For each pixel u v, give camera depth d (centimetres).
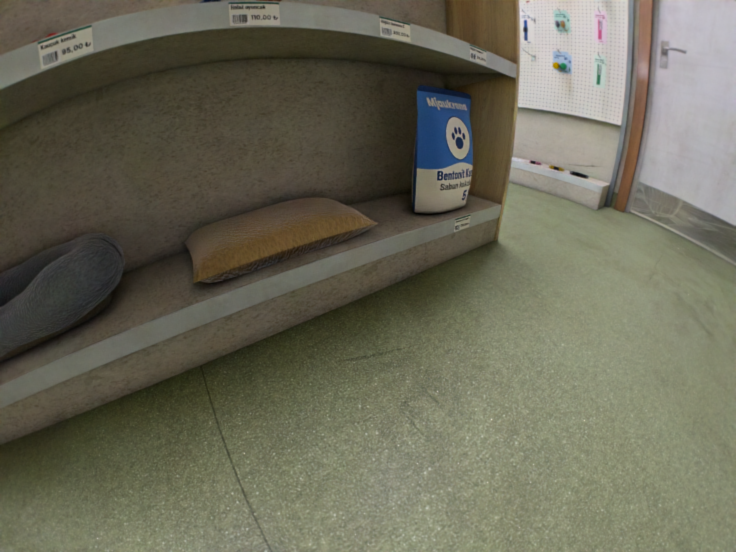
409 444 31.9
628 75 77.6
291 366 43.7
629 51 69.6
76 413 32.6
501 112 61.4
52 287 27.0
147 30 18.4
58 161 31.9
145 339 35.8
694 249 79.0
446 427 33.3
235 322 44.3
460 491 26.1
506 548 19.5
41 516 17.2
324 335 49.6
